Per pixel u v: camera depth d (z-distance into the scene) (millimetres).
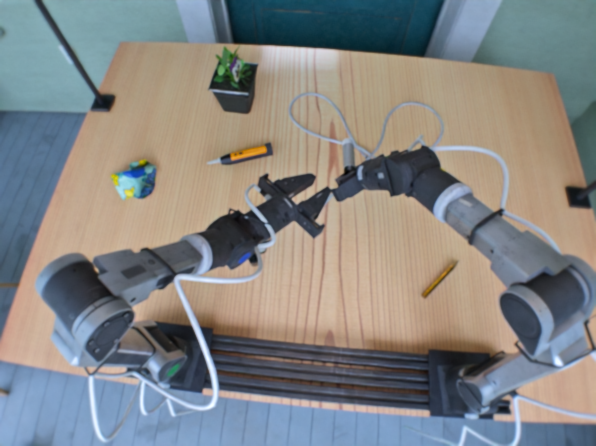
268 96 1059
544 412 715
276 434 1429
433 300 816
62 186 941
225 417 1455
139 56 1136
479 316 800
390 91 1067
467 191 475
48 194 1881
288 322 799
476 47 1433
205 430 1434
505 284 412
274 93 1064
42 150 2000
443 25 1494
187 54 1135
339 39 1708
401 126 1014
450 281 834
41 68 1794
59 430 1421
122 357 469
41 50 1680
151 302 816
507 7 1280
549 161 968
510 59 1490
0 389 1423
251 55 1130
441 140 994
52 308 359
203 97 1060
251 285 832
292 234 883
